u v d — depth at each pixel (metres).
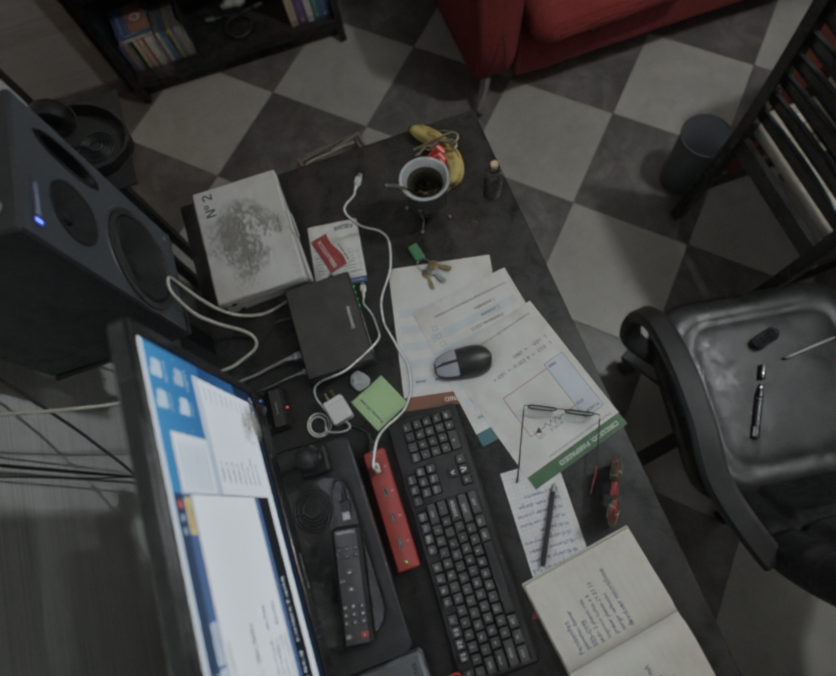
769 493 1.146
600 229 1.926
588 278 1.872
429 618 0.896
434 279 1.078
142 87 2.102
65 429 1.080
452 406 0.985
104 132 1.099
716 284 1.846
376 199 1.139
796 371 1.244
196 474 0.539
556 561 0.914
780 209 1.478
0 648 0.776
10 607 0.816
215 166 2.075
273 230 1.066
